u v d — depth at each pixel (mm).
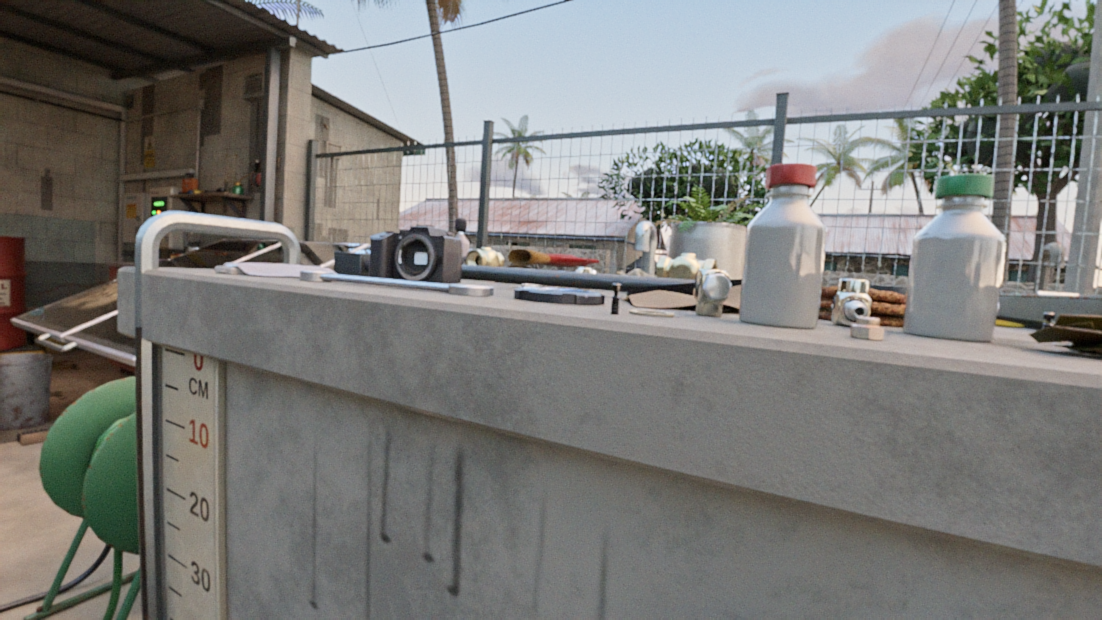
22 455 2099
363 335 445
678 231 1558
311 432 531
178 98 4090
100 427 1250
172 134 4151
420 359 414
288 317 494
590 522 380
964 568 271
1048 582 254
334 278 592
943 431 251
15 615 1187
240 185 3569
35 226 4061
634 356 328
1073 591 249
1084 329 289
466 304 400
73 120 4216
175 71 4372
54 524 1606
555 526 394
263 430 572
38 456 2106
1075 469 226
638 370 327
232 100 3718
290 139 3452
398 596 480
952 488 250
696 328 326
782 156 2133
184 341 592
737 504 329
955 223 368
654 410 323
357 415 496
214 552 612
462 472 436
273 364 509
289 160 3462
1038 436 233
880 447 264
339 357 461
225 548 620
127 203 4226
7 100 3813
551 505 395
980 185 363
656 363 321
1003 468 239
